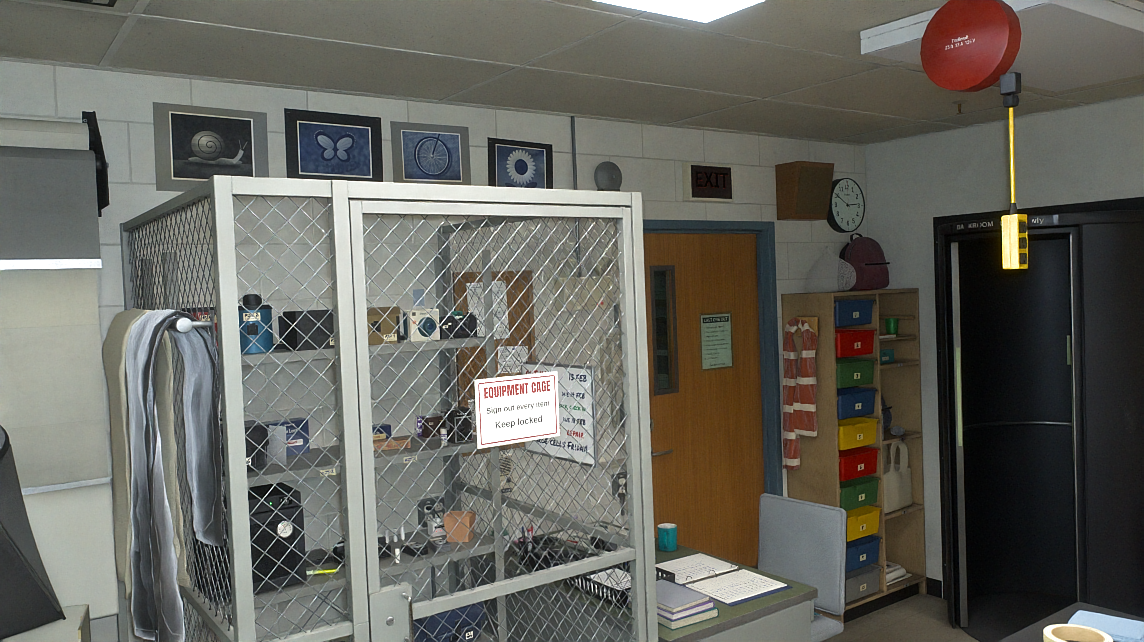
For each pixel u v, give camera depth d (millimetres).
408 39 2677
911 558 5056
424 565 3068
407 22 2509
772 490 4789
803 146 4884
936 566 4962
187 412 2187
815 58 3106
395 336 3031
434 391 3572
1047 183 4357
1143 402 3943
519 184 3802
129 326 2233
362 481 2090
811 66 3220
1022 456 4932
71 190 2589
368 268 3406
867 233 5217
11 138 2594
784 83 3481
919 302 4963
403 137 3486
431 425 3301
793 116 4193
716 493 4609
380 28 2556
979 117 4422
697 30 2690
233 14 2379
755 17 2594
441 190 2204
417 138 3522
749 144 4634
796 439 4643
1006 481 4944
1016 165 4477
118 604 2516
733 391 4680
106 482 2587
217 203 1888
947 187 4789
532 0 2350
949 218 4778
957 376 4436
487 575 3414
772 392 4753
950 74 2265
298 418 3143
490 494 3337
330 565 3044
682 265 4463
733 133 4564
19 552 2026
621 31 2682
